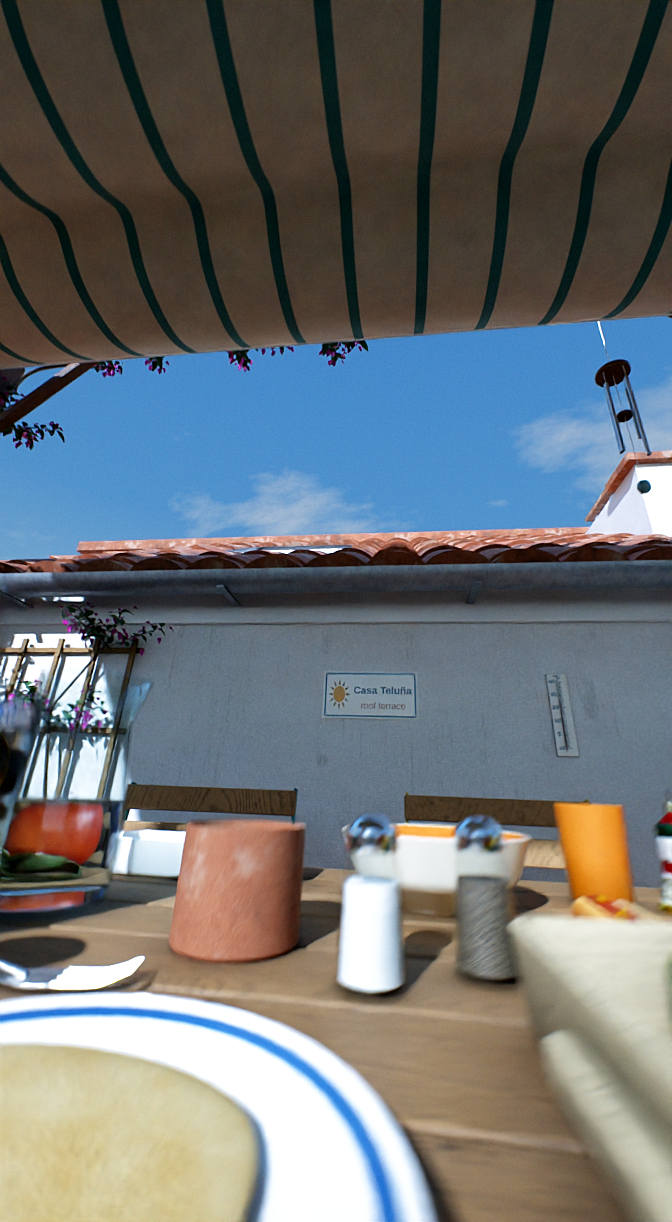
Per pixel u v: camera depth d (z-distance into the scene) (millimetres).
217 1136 118
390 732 1411
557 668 1430
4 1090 121
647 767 1292
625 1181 108
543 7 836
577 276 1276
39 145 1041
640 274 1266
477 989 264
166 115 986
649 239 1192
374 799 1340
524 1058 197
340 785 1366
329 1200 108
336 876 590
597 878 480
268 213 1231
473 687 1437
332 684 1489
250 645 1581
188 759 1449
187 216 1251
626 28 852
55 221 1277
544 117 982
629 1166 106
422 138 1024
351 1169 114
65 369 1801
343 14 856
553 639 1468
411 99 951
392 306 1378
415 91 939
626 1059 128
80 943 314
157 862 539
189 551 2695
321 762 1399
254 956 291
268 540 4306
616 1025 133
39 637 1691
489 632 1502
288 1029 213
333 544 3682
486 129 1006
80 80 945
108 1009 185
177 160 1068
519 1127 155
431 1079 180
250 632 1601
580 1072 136
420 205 1191
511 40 871
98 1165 104
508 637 1488
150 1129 116
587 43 871
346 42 883
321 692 1486
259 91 947
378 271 1287
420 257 1254
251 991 250
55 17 887
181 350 1623
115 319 1444
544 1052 202
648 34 858
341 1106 134
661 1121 114
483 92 939
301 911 416
